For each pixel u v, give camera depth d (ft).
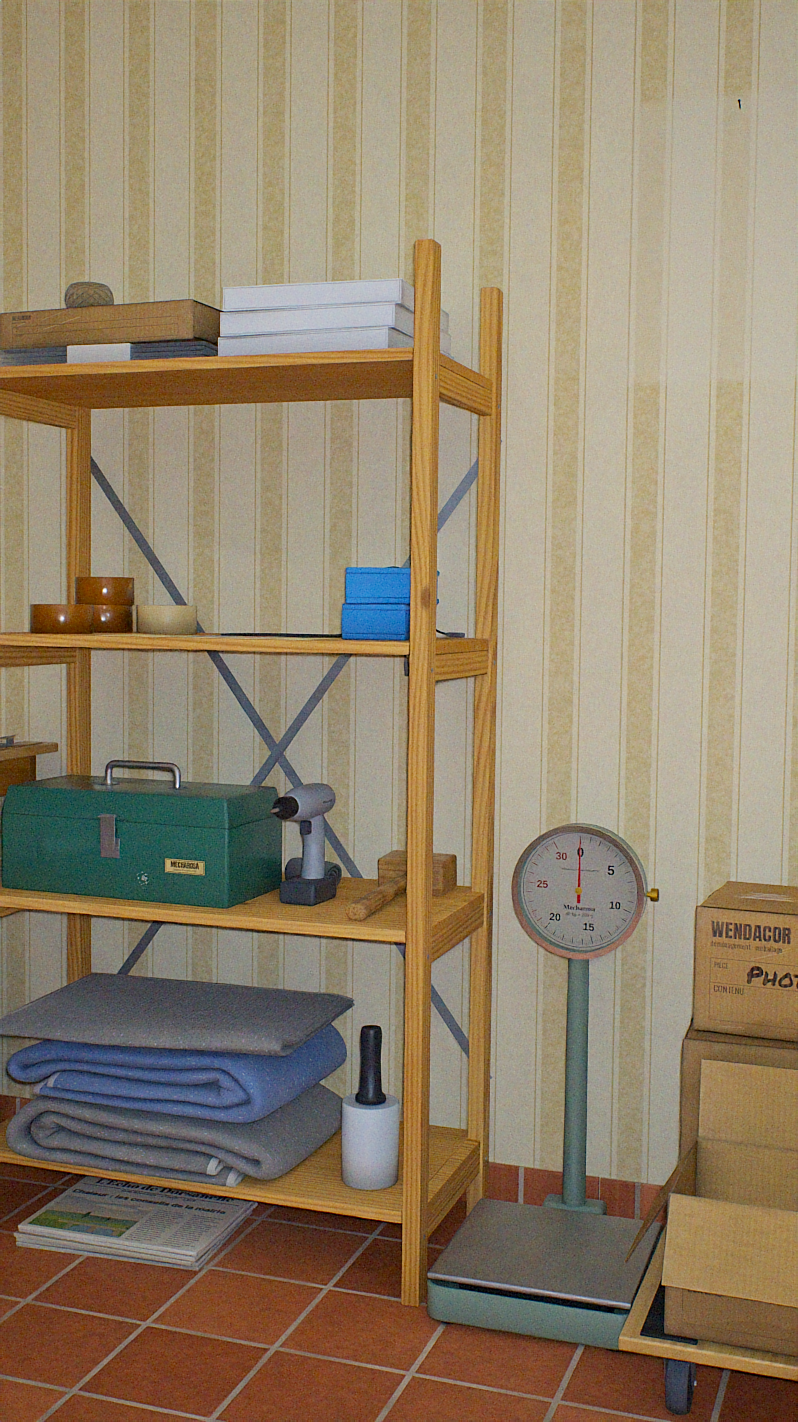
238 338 7.513
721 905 7.036
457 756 8.527
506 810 8.450
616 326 8.094
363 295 7.278
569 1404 6.459
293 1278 7.633
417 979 7.230
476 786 8.236
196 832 7.741
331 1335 7.043
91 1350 6.875
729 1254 5.958
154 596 9.104
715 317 7.920
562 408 8.216
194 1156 7.689
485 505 8.129
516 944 8.475
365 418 8.594
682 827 8.129
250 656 8.916
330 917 7.533
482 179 8.291
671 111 7.935
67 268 9.173
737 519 7.942
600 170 8.075
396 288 7.230
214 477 8.927
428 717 7.167
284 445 8.768
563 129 8.128
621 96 8.016
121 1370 6.699
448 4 8.298
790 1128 6.652
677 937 8.172
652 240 8.005
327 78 8.554
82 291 8.035
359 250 8.549
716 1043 6.900
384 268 8.506
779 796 7.951
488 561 8.142
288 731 8.738
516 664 8.383
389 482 8.568
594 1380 6.662
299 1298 7.414
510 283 8.272
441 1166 7.945
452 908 7.798
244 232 8.775
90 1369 6.705
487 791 8.218
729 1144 6.741
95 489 9.195
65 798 8.039
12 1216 8.359
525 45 8.170
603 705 8.234
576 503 8.220
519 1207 7.937
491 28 8.226
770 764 7.957
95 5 9.010
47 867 8.084
